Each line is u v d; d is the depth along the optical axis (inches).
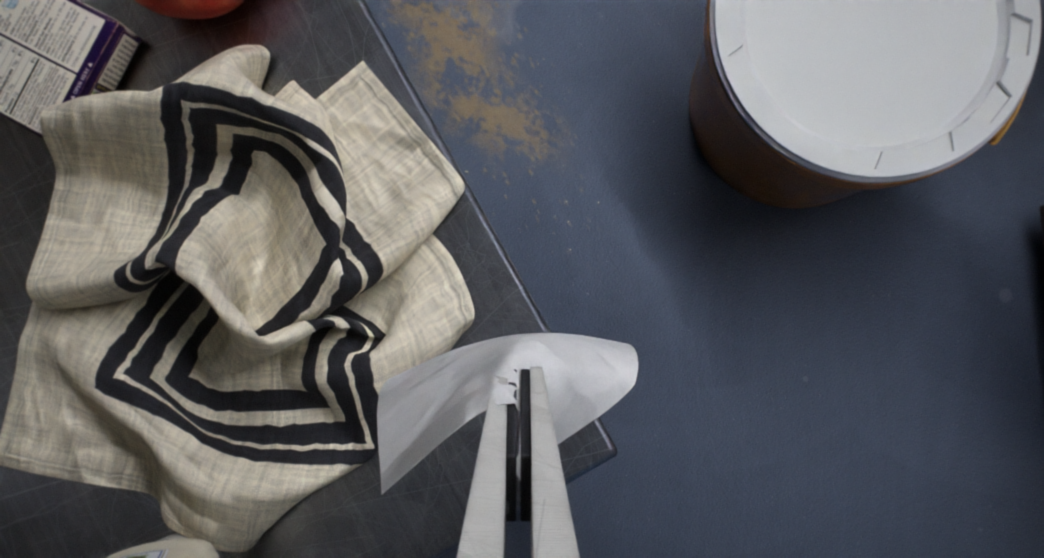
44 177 20.28
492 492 6.64
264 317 19.43
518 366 8.30
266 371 19.76
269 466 18.75
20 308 20.09
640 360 54.80
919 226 54.88
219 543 18.79
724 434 54.34
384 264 18.91
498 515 6.42
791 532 53.82
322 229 18.61
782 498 53.97
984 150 55.09
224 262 18.38
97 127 18.73
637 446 54.44
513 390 7.87
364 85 20.16
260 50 19.78
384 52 20.26
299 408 19.60
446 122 56.20
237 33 20.39
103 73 19.49
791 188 48.19
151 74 20.38
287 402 19.65
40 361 19.77
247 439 19.36
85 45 19.23
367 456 18.96
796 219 55.13
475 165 55.95
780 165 44.47
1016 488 53.61
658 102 55.89
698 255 55.15
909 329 54.46
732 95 41.30
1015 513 53.51
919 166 40.55
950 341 54.33
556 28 56.42
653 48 56.14
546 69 56.25
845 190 46.46
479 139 56.06
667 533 54.03
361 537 19.51
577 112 56.00
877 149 41.32
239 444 19.16
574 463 19.49
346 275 18.44
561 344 9.32
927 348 54.34
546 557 6.06
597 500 54.29
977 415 53.98
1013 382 54.05
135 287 18.39
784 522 53.87
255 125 18.82
